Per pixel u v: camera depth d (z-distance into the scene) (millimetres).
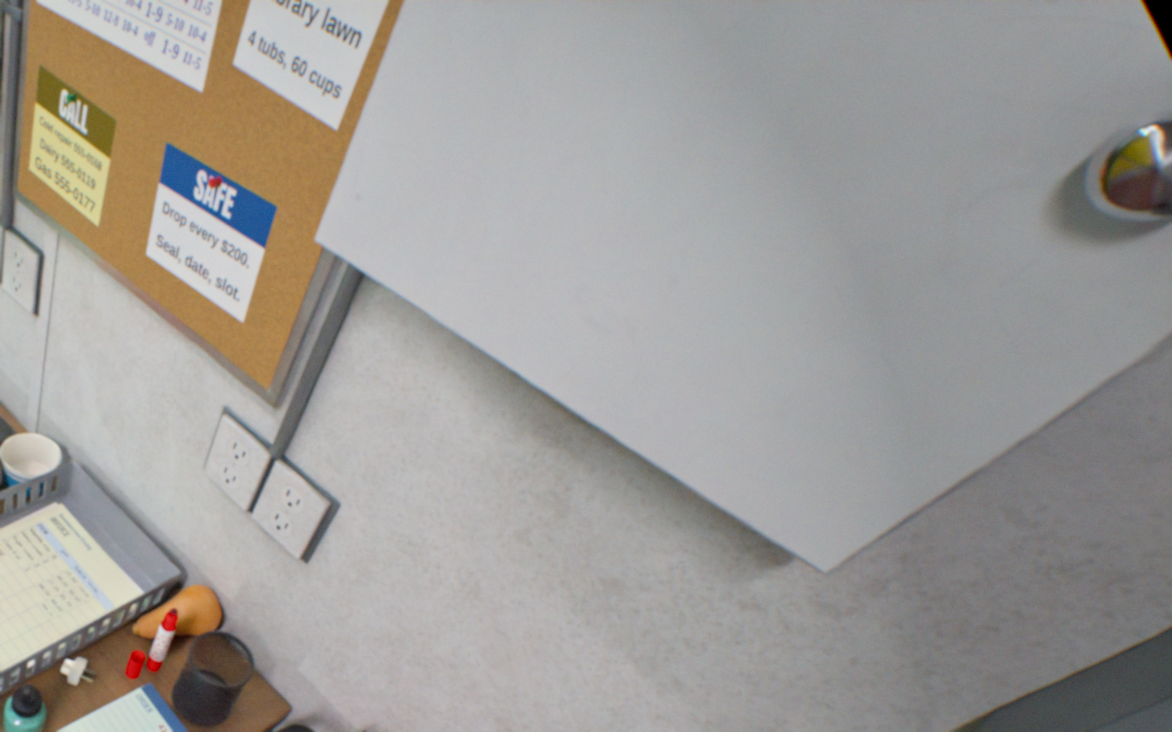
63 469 1144
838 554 373
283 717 1007
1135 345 282
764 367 366
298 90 638
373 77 585
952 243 306
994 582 443
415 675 820
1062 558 419
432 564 745
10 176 1020
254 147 694
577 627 651
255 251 741
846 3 304
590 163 388
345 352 726
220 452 907
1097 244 280
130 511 1138
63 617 1036
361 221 499
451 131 433
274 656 1003
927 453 335
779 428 371
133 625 1035
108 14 766
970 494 436
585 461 591
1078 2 261
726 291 366
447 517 710
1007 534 431
